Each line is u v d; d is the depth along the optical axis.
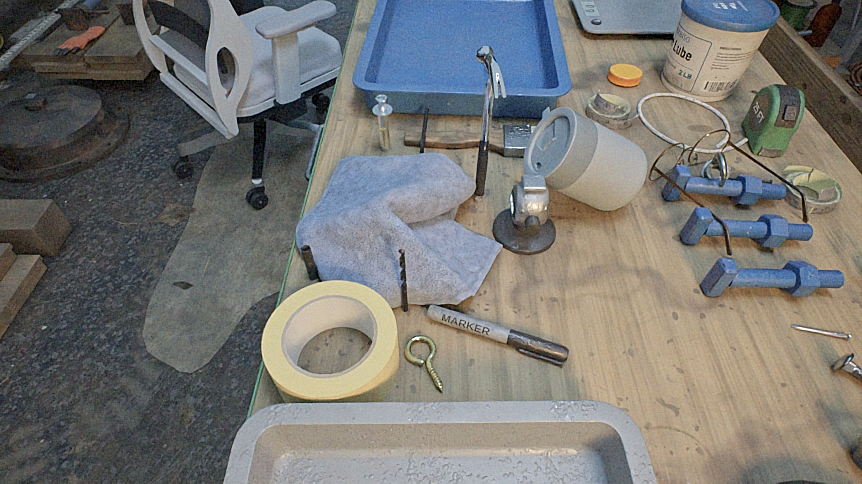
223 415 1.322
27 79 2.458
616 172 0.527
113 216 1.818
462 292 0.478
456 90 0.678
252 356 1.436
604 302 0.507
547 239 0.555
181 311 1.540
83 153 2.014
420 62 0.817
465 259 0.537
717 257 0.544
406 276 0.481
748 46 0.673
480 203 0.605
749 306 0.502
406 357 0.469
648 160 0.654
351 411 0.384
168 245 1.722
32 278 1.598
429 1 0.969
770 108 0.627
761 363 0.461
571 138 0.504
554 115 0.545
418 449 0.406
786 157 0.655
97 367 1.418
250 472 0.358
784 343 0.474
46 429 1.302
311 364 0.466
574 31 0.891
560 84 0.685
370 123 0.715
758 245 0.555
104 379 1.394
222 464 1.239
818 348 0.470
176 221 1.794
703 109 0.728
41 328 1.506
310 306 0.453
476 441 0.400
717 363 0.461
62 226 1.723
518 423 0.379
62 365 1.424
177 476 1.221
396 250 0.479
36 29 2.565
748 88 0.764
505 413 0.381
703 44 0.685
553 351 0.456
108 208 1.846
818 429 0.420
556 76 0.706
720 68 0.698
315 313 0.464
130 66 2.240
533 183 0.513
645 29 0.855
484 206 0.601
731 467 0.401
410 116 0.725
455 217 0.590
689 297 0.510
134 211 1.834
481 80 0.778
